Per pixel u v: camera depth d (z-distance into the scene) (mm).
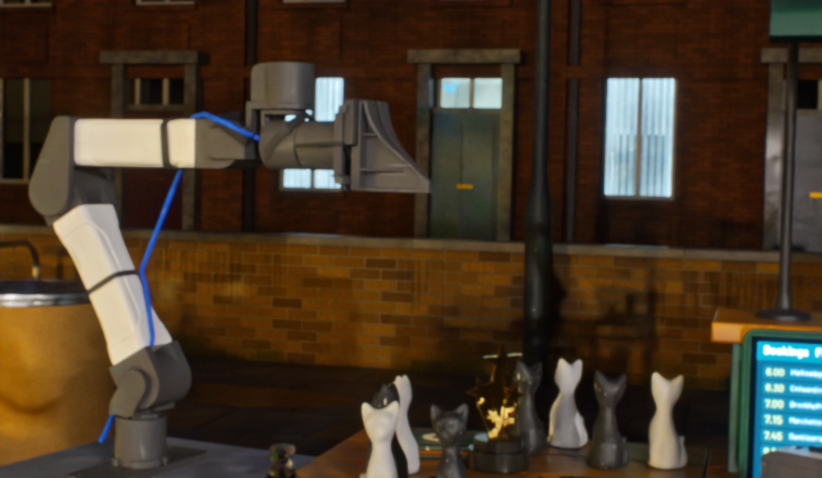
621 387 1525
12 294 3963
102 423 4148
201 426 6572
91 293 1579
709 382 8160
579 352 8371
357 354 8768
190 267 9066
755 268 8059
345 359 8792
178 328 9108
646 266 8235
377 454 1292
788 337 1383
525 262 8189
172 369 1558
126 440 1554
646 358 8263
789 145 1592
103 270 1571
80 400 4052
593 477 1479
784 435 1355
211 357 9056
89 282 1581
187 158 1499
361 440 1660
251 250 8941
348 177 1408
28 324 3946
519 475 1481
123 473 1524
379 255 8699
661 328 8229
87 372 4070
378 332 8722
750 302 8076
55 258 9344
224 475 1568
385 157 1411
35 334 3954
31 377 3957
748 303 8079
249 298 8958
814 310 7979
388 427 1288
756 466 1353
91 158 1567
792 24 1345
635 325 8273
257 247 8932
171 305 9115
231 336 9005
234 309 8992
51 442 3993
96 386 4109
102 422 4148
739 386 1538
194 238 9020
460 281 8559
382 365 8725
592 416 7104
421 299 8634
